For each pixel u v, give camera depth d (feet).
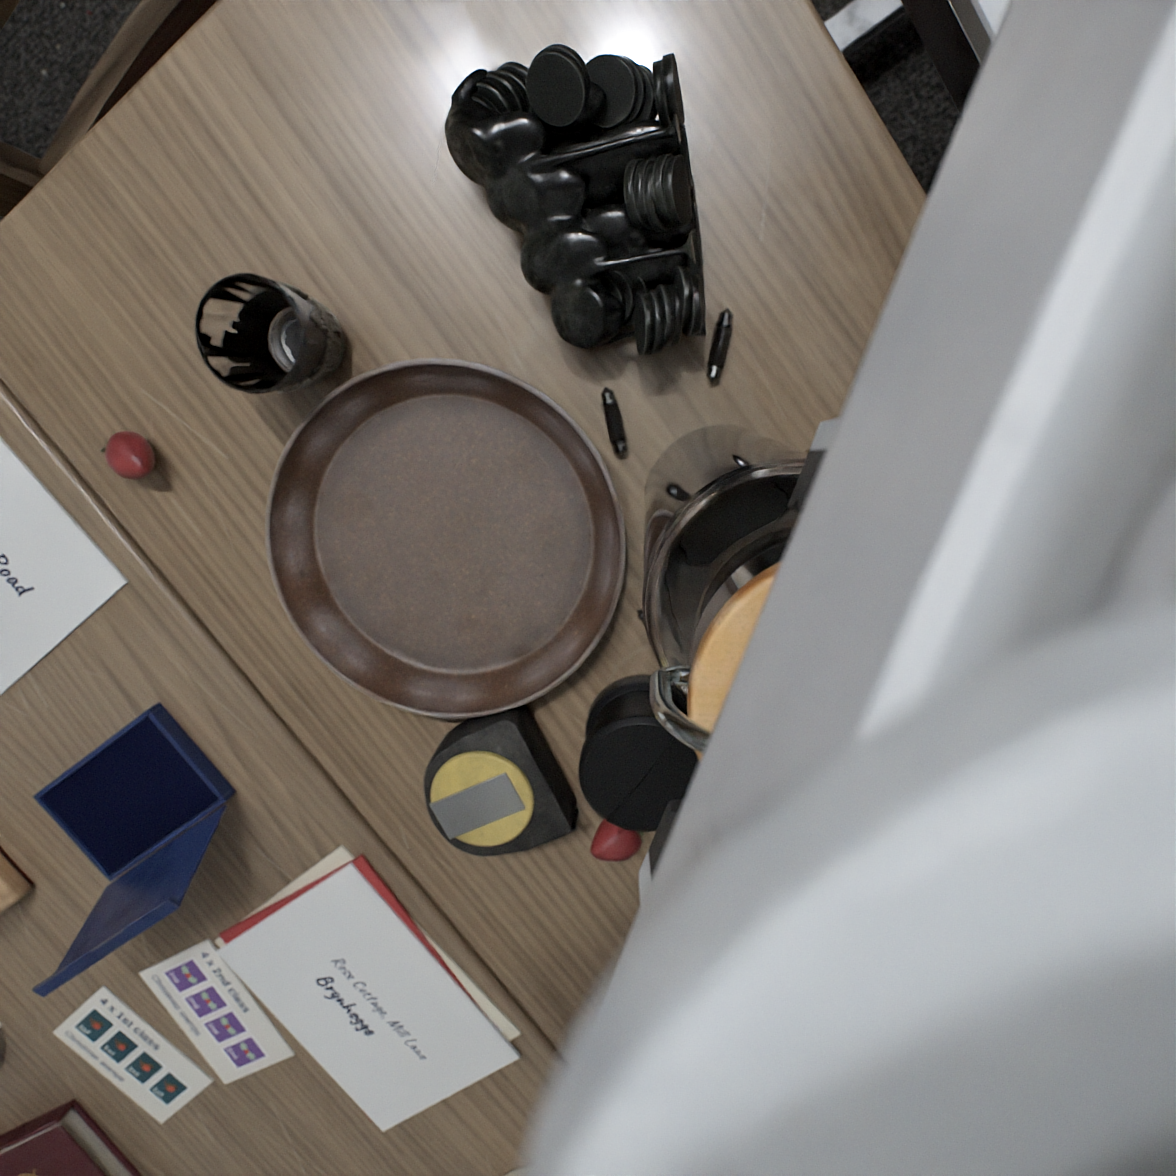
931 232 0.222
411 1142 1.668
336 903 1.502
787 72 1.093
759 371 1.200
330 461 1.277
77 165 1.218
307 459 1.248
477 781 1.287
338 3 1.125
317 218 1.204
